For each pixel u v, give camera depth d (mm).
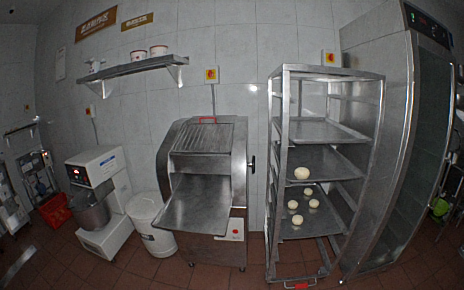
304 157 987
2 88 656
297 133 826
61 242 993
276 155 984
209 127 1188
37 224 1025
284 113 615
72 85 1288
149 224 1071
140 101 1299
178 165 914
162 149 930
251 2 1034
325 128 926
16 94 971
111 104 1322
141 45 1164
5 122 807
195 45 1154
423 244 876
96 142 1449
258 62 1166
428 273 560
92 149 1269
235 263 1074
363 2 922
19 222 729
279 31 1088
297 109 1240
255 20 1076
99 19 1074
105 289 748
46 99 1359
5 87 715
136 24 1105
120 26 1112
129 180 1504
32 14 683
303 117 1193
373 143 633
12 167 937
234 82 1218
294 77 1124
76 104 1347
